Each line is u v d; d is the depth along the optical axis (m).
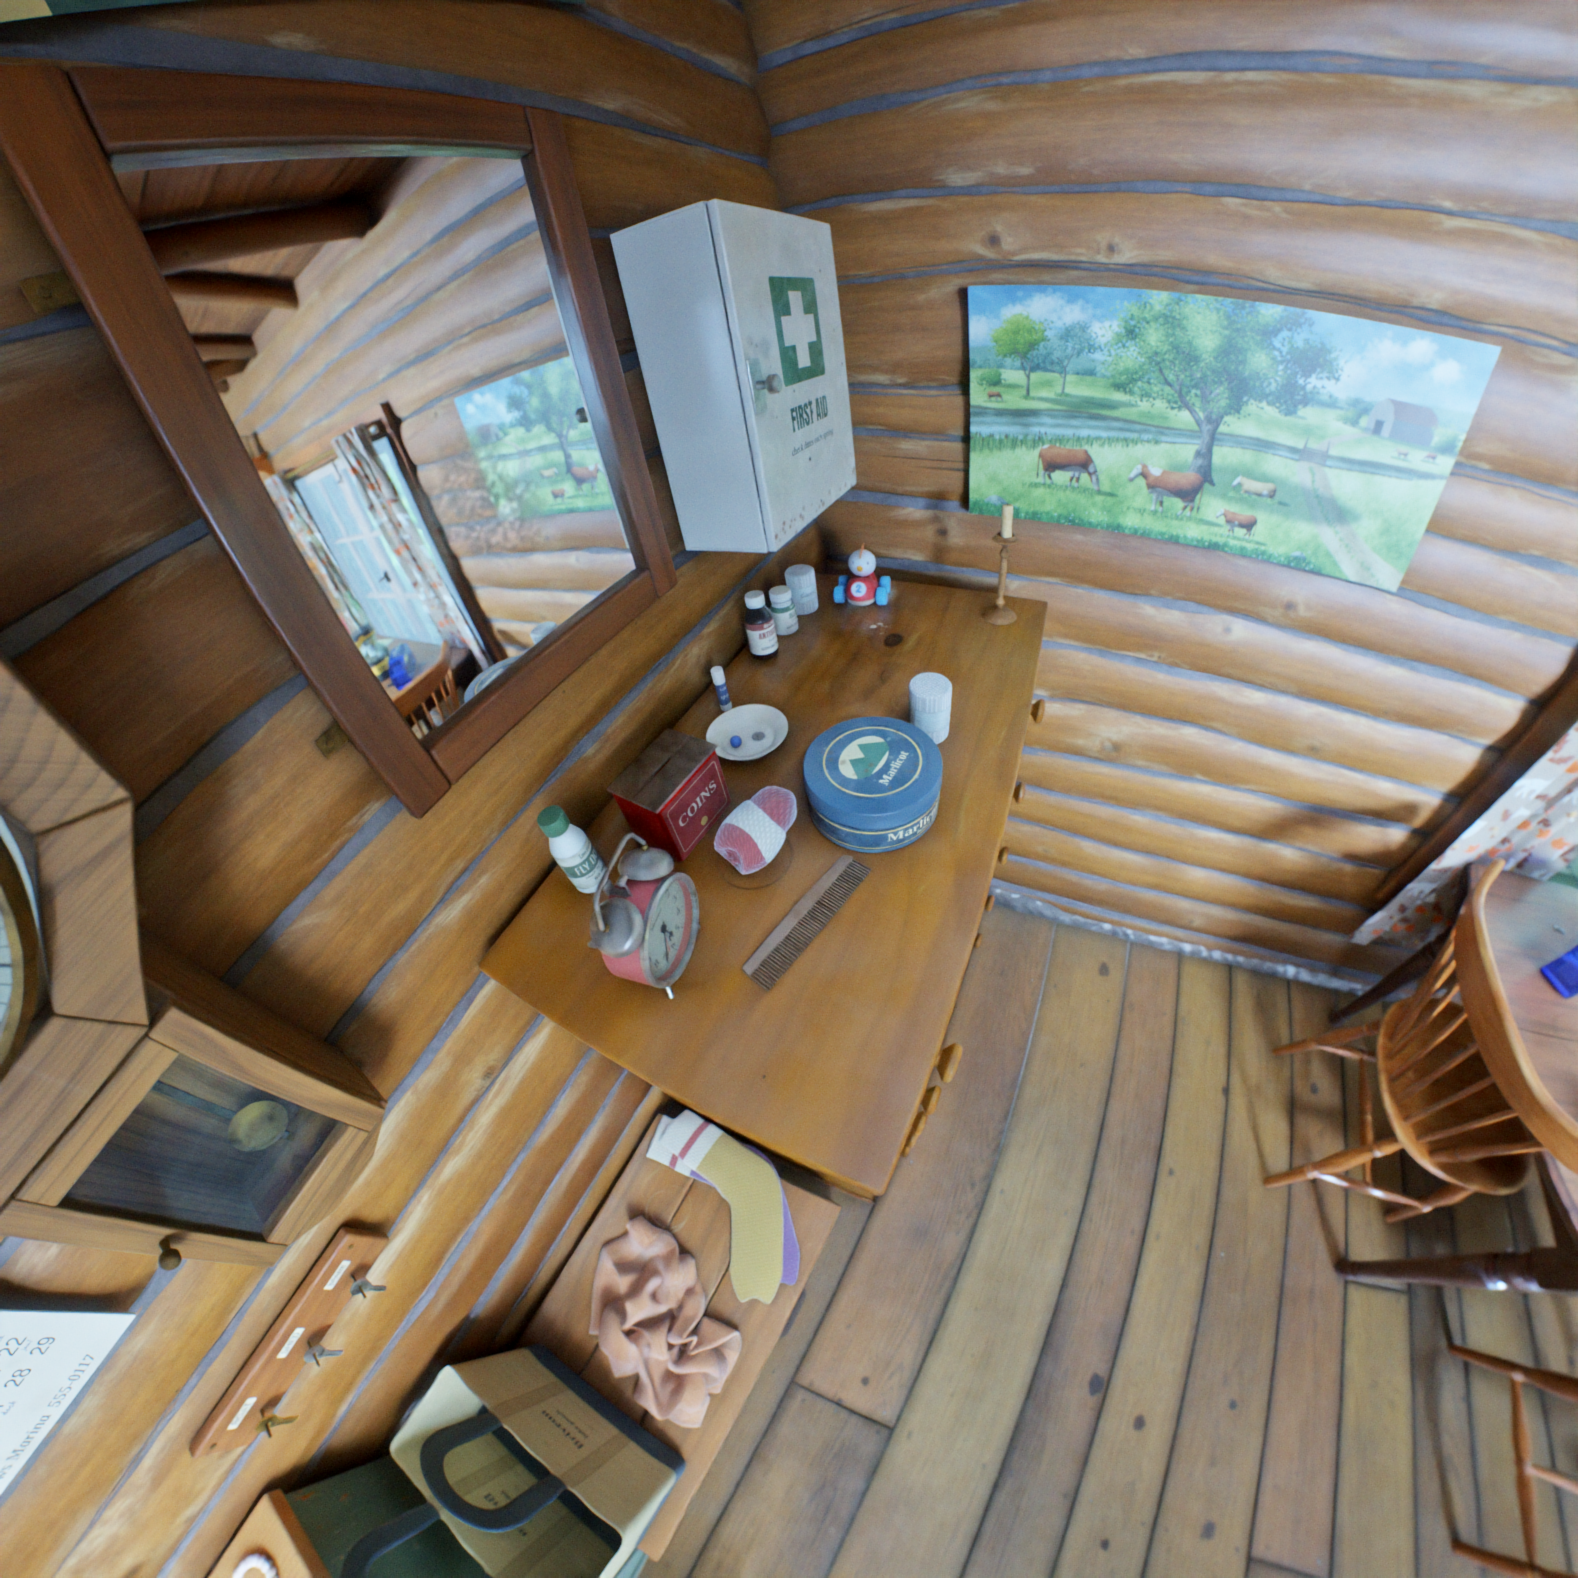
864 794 0.518
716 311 0.454
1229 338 0.501
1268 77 0.281
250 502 0.238
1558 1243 0.301
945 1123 1.211
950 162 0.516
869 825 0.512
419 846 0.445
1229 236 0.425
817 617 0.902
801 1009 0.436
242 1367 0.253
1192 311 0.504
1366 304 0.390
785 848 0.564
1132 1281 0.826
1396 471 0.473
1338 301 0.409
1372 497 0.515
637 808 0.529
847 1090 0.380
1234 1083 1.083
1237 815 1.019
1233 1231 0.830
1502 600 0.473
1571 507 0.350
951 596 0.898
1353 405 0.460
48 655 0.171
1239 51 0.275
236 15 0.117
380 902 0.412
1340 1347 0.566
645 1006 0.455
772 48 0.464
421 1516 0.287
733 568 0.819
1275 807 0.958
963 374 0.747
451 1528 0.292
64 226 0.102
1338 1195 0.791
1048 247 0.551
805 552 1.027
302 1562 0.192
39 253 0.106
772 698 0.755
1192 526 0.704
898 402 0.823
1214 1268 0.787
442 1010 0.492
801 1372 0.821
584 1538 0.363
